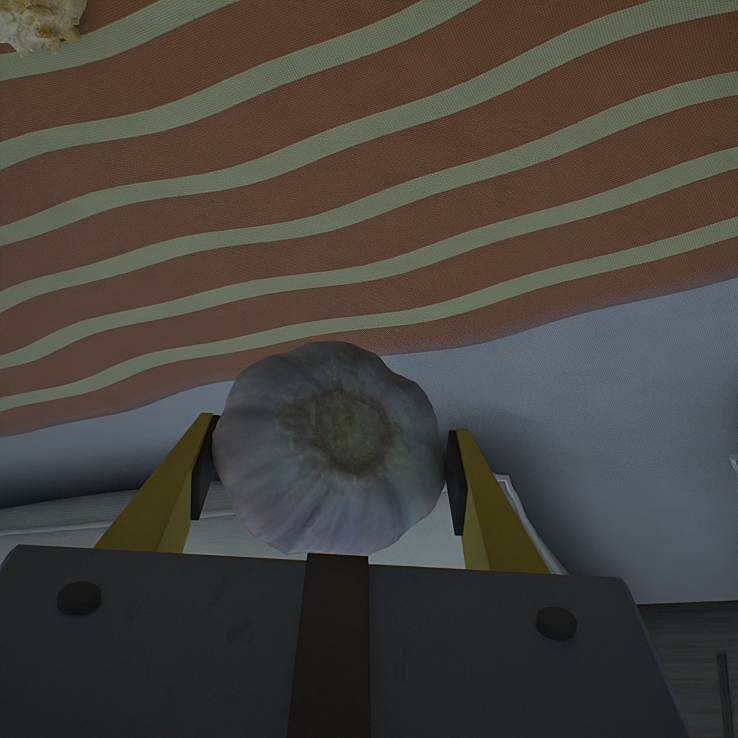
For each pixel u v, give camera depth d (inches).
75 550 5.96
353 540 9.12
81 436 31.75
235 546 29.06
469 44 17.29
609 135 18.72
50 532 32.15
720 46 16.80
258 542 28.76
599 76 17.58
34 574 5.69
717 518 32.05
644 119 18.31
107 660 5.03
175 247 22.93
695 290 22.47
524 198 20.39
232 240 22.50
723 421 27.04
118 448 32.21
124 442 31.80
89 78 18.84
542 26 16.82
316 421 8.95
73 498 33.57
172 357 26.97
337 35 17.41
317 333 25.28
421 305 23.84
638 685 5.21
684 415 27.00
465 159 19.63
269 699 4.86
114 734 4.55
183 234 22.50
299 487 8.84
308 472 8.87
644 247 21.26
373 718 4.80
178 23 17.54
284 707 4.82
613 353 24.90
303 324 25.02
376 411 9.18
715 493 30.61
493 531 7.94
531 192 20.22
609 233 21.02
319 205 21.21
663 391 26.11
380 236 21.86
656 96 17.83
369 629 5.47
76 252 23.47
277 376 9.15
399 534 9.37
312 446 8.82
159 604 5.52
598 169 19.49
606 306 23.11
